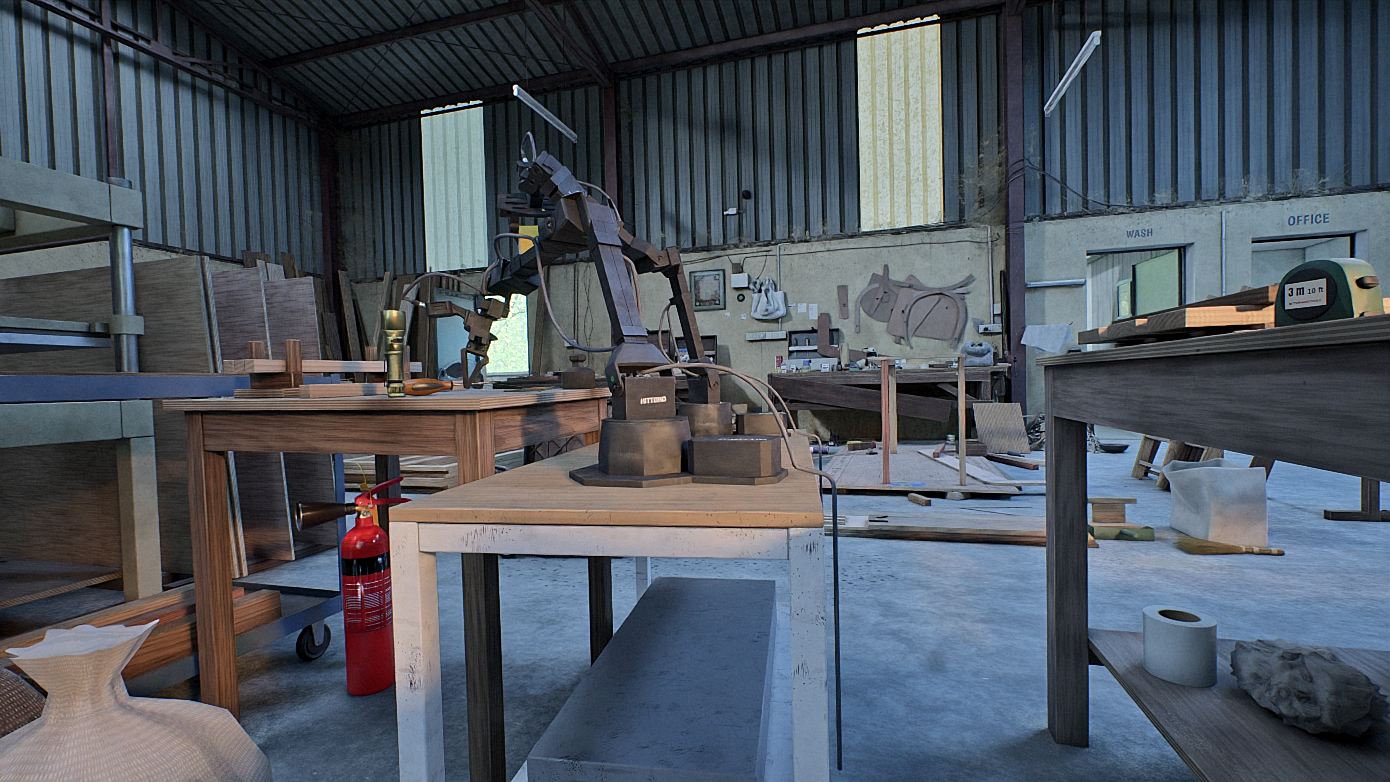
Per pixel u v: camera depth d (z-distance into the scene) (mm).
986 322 6958
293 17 7486
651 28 7448
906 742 1231
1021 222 6633
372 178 9355
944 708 1354
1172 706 941
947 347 7085
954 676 1497
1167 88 6467
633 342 865
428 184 9167
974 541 2695
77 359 2433
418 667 671
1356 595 1948
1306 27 6113
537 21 7390
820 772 598
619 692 972
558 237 953
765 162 7714
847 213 7449
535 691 1480
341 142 9191
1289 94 6171
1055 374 1172
